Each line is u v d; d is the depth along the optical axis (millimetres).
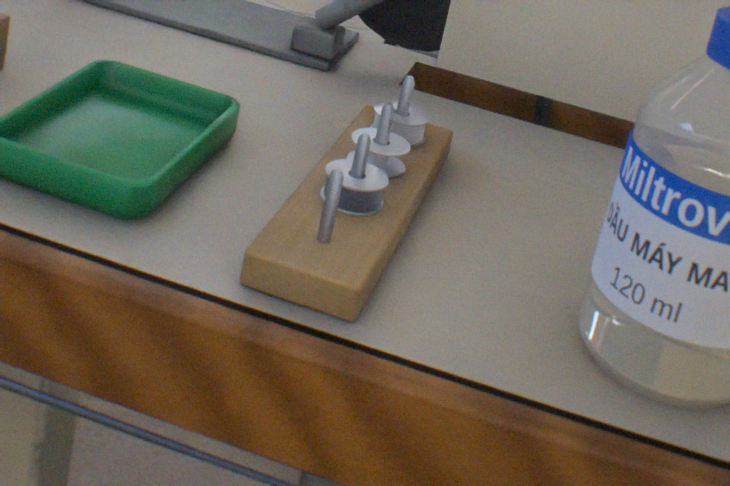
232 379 328
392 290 359
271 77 500
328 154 412
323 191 382
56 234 350
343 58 539
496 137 488
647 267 324
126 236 357
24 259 338
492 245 399
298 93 489
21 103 428
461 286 370
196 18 537
